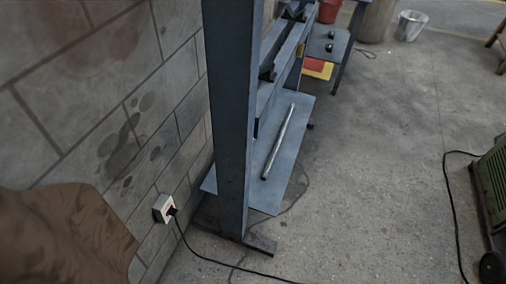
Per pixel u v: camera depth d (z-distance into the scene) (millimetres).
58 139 582
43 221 525
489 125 2215
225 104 767
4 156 487
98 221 778
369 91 2437
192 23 958
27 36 466
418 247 1523
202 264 1411
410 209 1677
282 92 1878
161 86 890
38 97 515
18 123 494
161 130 970
